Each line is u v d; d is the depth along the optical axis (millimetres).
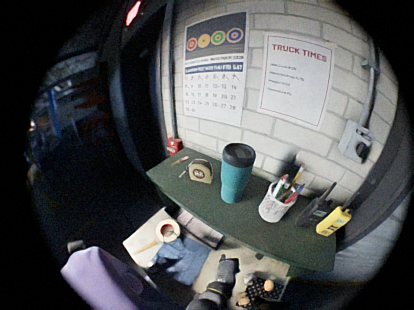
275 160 397
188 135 594
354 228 191
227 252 433
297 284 607
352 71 105
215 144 522
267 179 455
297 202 338
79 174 1642
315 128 265
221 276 193
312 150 299
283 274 308
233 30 223
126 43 478
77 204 1029
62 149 1497
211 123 476
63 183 1189
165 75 472
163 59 422
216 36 260
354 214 229
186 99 480
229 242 476
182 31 290
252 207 331
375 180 149
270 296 226
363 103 125
